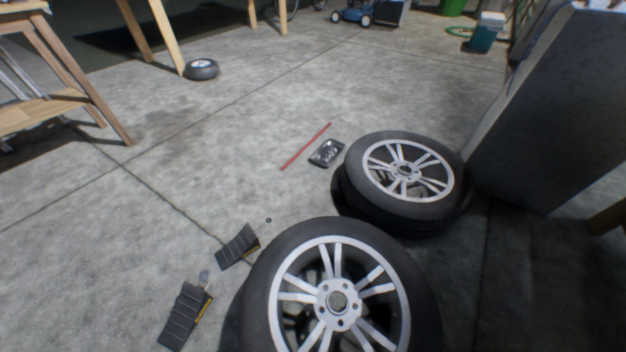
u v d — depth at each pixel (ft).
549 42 2.579
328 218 2.915
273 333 2.096
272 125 5.513
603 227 3.394
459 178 3.435
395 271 2.493
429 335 2.049
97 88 6.825
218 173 4.371
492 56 8.919
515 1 17.210
